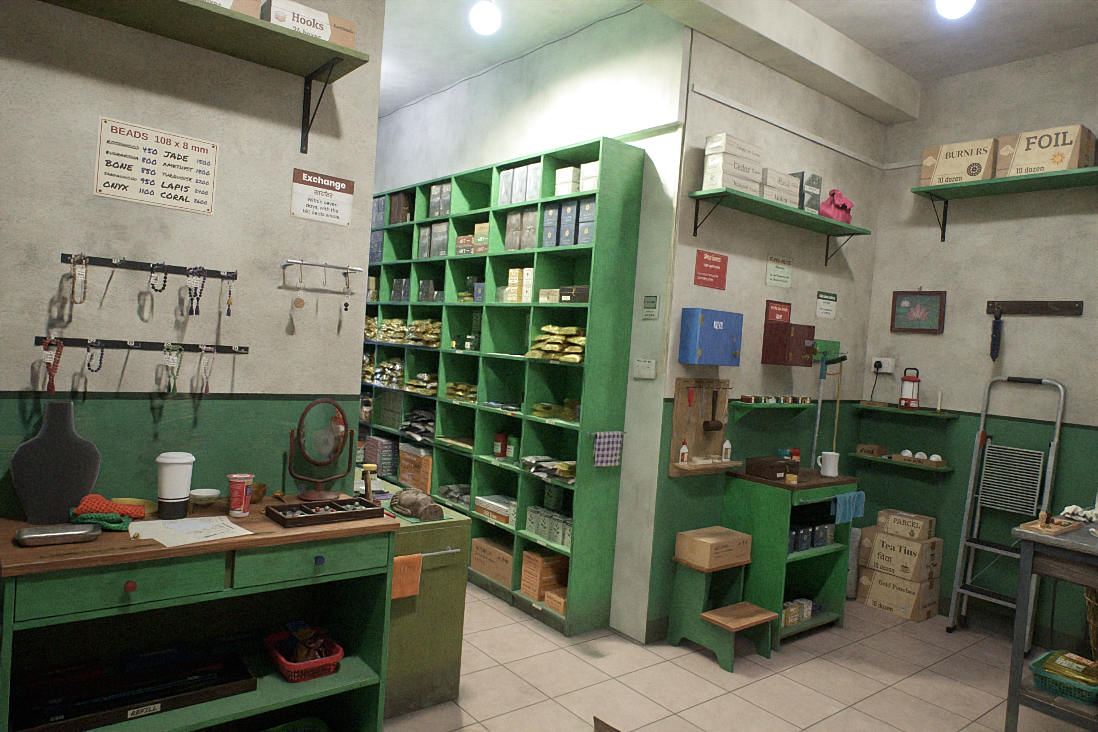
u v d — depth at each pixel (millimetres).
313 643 2080
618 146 3450
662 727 2693
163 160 2032
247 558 1832
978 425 4033
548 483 3843
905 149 4406
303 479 2262
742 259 3700
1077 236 3707
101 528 1790
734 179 3349
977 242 4073
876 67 4008
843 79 3819
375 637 2122
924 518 4115
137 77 1981
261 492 2153
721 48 3488
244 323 2199
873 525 4341
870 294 4530
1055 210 3786
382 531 2047
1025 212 3893
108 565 1640
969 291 4095
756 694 3010
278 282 2254
